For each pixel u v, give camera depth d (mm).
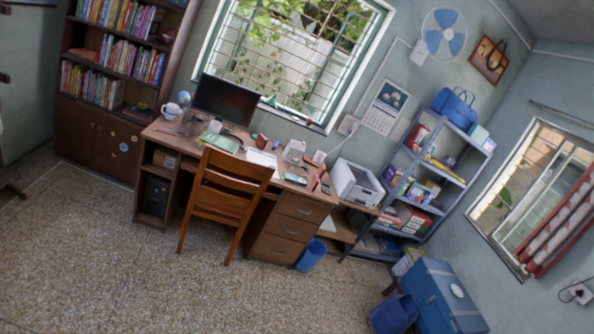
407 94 1975
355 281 2142
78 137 1566
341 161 2083
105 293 1078
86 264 1140
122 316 1033
